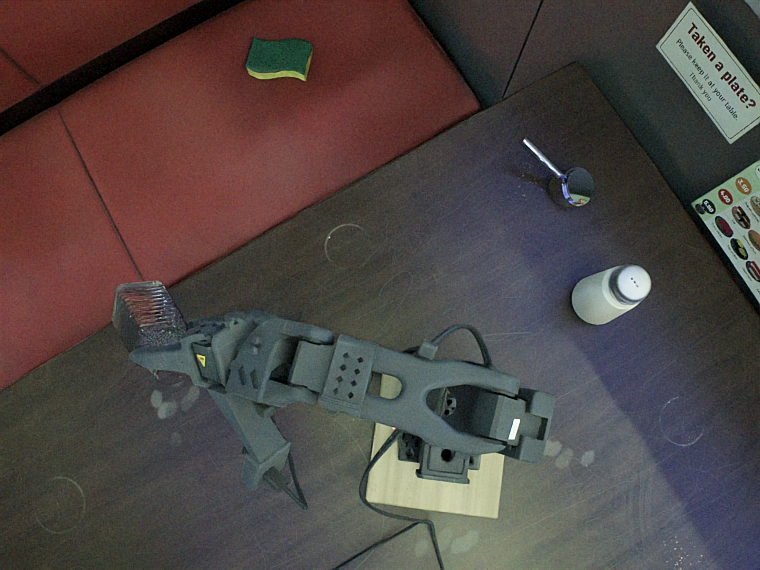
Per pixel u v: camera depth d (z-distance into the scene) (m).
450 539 0.610
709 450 0.629
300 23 1.036
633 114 0.700
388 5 1.046
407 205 0.678
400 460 0.597
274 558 0.605
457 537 0.611
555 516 0.615
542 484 0.621
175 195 0.972
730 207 0.611
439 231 0.672
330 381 0.386
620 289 0.550
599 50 0.690
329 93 1.010
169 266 0.953
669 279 0.664
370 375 0.419
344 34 1.032
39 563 0.601
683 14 0.525
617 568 0.605
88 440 0.626
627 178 0.687
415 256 0.667
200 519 0.612
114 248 0.956
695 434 0.632
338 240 0.670
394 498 0.605
